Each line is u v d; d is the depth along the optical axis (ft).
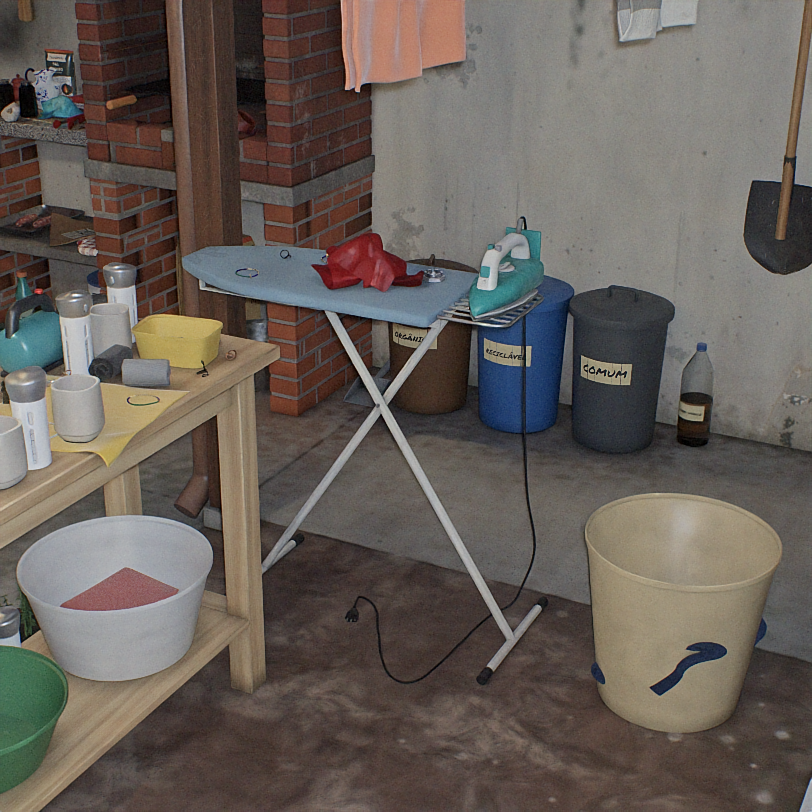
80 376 7.709
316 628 10.830
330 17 13.757
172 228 15.823
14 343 8.368
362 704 9.895
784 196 12.873
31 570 9.294
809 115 12.833
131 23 14.572
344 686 10.101
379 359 16.063
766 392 14.003
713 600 9.015
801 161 13.017
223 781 9.082
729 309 13.869
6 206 17.015
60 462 7.424
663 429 14.499
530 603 11.209
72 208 17.411
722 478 13.411
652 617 9.163
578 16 13.512
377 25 6.714
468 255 15.027
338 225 14.749
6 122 15.470
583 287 14.528
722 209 13.535
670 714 9.524
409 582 11.505
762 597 9.286
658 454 13.915
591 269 14.412
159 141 14.254
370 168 15.072
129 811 8.797
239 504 9.382
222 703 9.891
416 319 9.358
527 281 9.595
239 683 10.010
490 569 11.719
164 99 15.351
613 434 13.819
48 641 9.053
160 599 9.299
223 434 9.223
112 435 7.727
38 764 8.129
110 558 9.802
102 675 8.965
